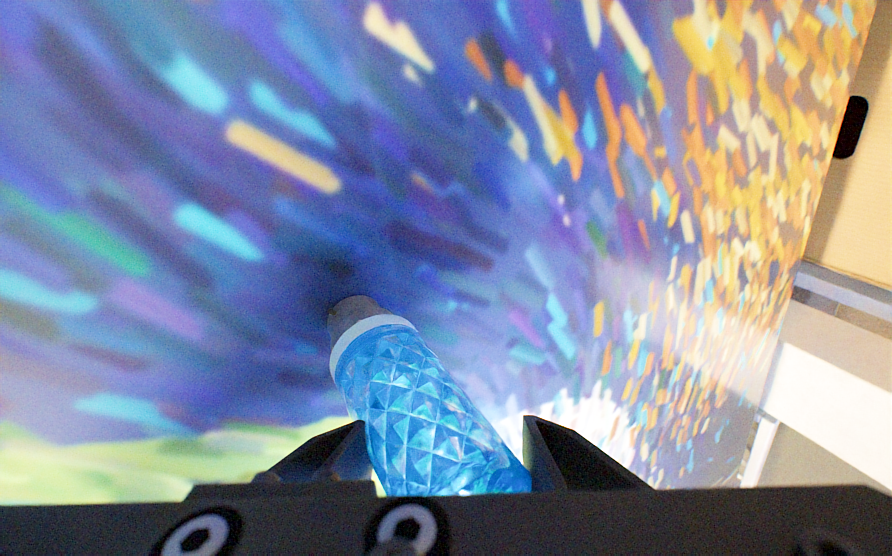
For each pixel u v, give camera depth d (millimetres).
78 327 118
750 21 209
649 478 443
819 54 255
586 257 223
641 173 216
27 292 108
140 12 97
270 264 138
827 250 642
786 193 315
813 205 352
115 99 101
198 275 128
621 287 254
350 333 131
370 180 143
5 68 90
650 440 395
